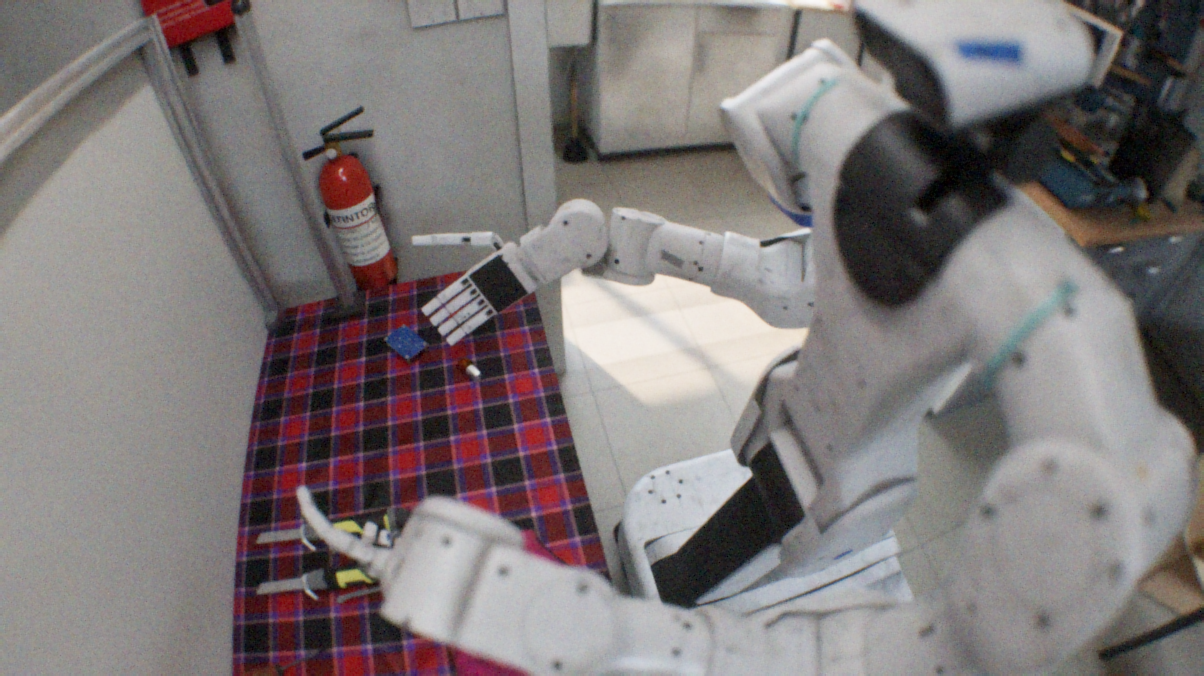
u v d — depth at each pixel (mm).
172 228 580
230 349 723
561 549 632
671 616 368
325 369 821
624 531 1004
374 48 830
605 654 314
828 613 399
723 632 363
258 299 851
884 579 889
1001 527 215
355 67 847
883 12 217
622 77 2190
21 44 512
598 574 610
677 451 1526
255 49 523
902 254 290
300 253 1130
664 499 1030
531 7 840
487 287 755
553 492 683
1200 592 846
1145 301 1409
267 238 1071
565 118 2847
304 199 720
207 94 779
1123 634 968
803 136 368
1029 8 162
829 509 499
